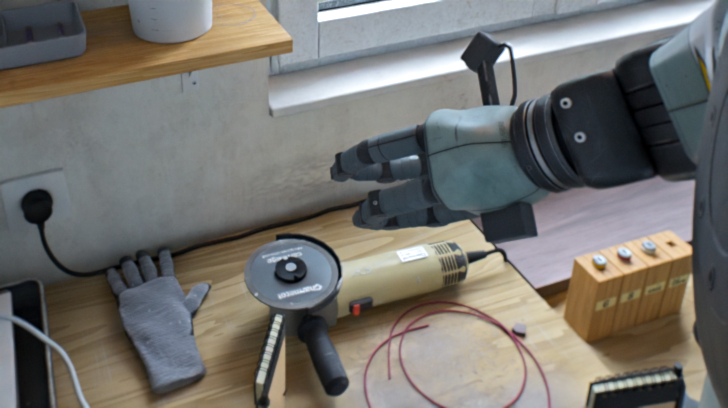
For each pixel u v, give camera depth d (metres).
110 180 1.065
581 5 1.354
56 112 0.989
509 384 0.923
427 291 1.029
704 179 0.160
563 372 0.940
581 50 1.290
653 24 1.349
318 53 1.189
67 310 1.034
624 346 1.090
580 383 0.927
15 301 1.033
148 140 1.060
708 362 0.145
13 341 0.955
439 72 1.199
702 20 0.249
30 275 1.083
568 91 0.429
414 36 1.244
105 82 0.796
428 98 1.225
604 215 1.287
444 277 1.028
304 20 1.150
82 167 1.039
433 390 0.915
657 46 0.391
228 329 0.999
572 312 1.109
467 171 0.462
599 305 1.064
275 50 0.859
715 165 0.152
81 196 1.058
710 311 0.148
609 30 1.329
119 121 1.029
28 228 1.049
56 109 0.987
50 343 0.925
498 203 0.470
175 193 1.117
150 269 1.062
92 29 0.891
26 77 0.787
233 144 1.118
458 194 0.468
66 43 0.808
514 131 0.457
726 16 0.223
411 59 1.240
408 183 0.500
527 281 1.155
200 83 1.051
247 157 1.139
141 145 1.059
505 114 0.475
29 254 1.068
